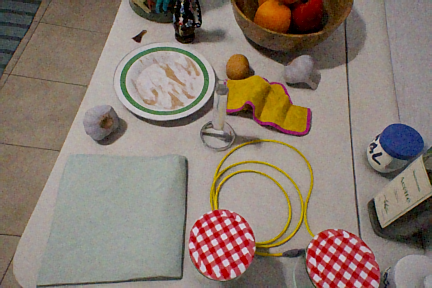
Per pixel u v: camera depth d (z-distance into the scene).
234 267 0.440
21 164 1.427
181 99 0.691
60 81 1.646
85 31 1.814
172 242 0.540
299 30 0.777
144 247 0.536
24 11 1.846
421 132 0.623
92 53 1.744
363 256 0.457
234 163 0.630
